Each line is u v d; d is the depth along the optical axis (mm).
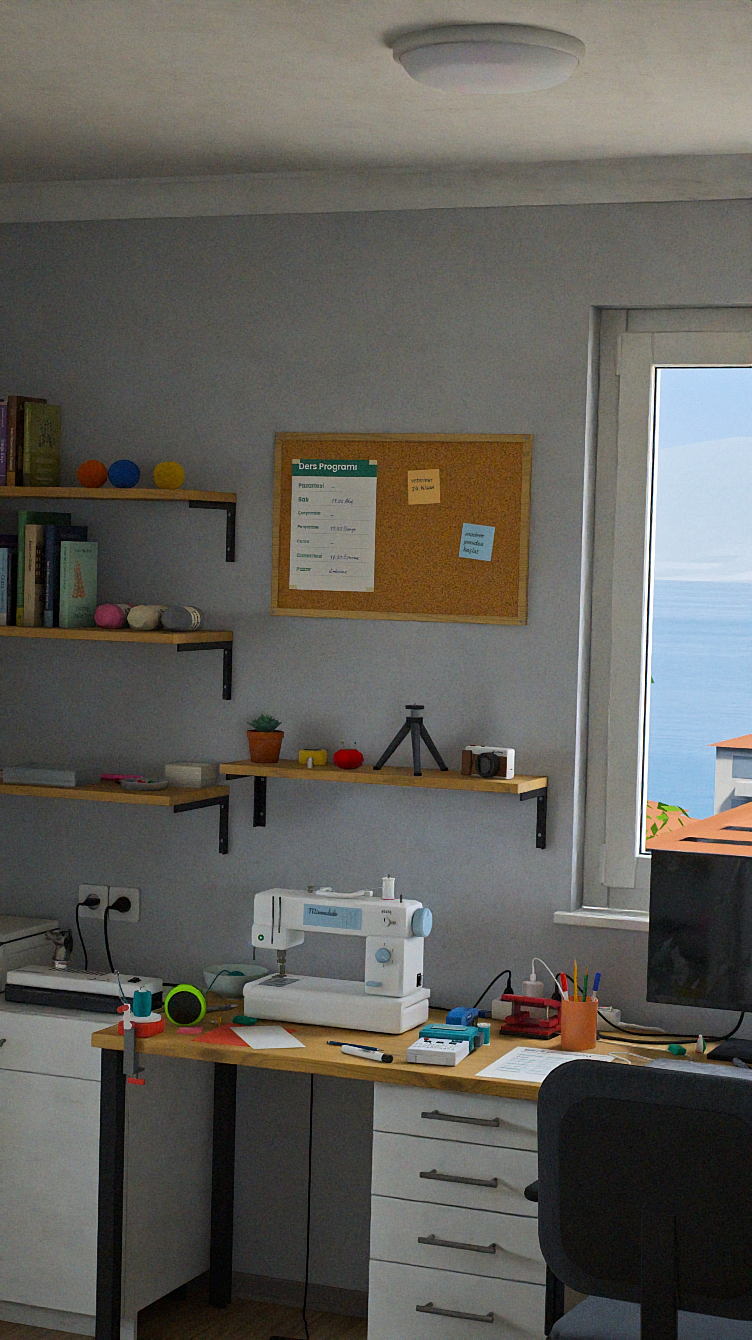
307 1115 5465
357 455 5343
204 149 5042
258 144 4961
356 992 5034
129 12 3756
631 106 4430
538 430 5186
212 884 5539
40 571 5448
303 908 5063
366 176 5255
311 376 5393
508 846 5249
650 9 3639
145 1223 5219
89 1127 5145
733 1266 3730
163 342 5537
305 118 4645
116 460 5597
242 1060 4780
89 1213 5153
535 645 5207
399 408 5312
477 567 5241
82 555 5446
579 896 5253
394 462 5309
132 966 5630
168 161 5214
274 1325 5350
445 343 5263
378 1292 4732
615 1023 5063
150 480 5564
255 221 5433
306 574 5402
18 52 4088
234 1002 5281
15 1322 5313
